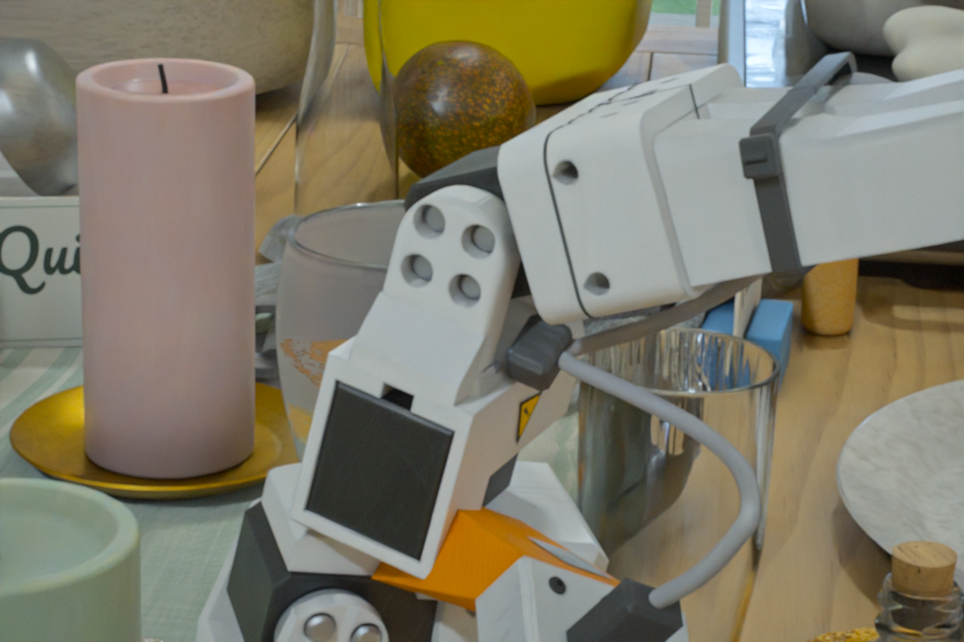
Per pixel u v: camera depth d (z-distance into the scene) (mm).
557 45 1367
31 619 568
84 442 893
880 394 980
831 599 798
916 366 1012
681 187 428
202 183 831
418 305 453
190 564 805
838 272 1032
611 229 431
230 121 832
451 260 447
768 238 421
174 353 847
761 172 415
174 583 791
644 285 432
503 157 438
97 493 617
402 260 451
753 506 393
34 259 983
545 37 1367
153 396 851
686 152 426
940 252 1098
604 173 429
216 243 841
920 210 409
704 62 1531
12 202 974
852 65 459
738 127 430
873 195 412
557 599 420
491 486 485
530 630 413
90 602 576
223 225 841
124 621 589
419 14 1378
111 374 854
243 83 840
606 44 1373
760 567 819
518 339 459
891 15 1236
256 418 918
